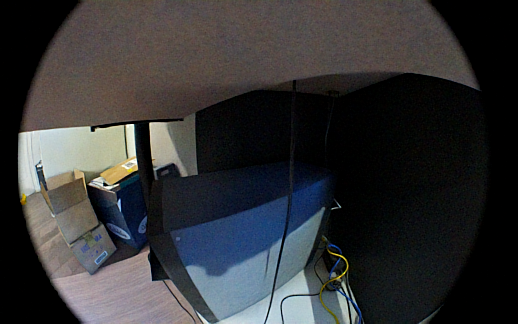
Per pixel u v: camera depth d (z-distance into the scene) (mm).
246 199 189
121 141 703
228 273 167
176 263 115
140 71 69
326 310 202
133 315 133
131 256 391
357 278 243
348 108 414
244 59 80
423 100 111
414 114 143
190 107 264
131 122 353
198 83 124
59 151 210
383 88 223
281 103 511
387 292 116
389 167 231
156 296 257
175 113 330
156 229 108
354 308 172
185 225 124
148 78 86
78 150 347
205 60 77
